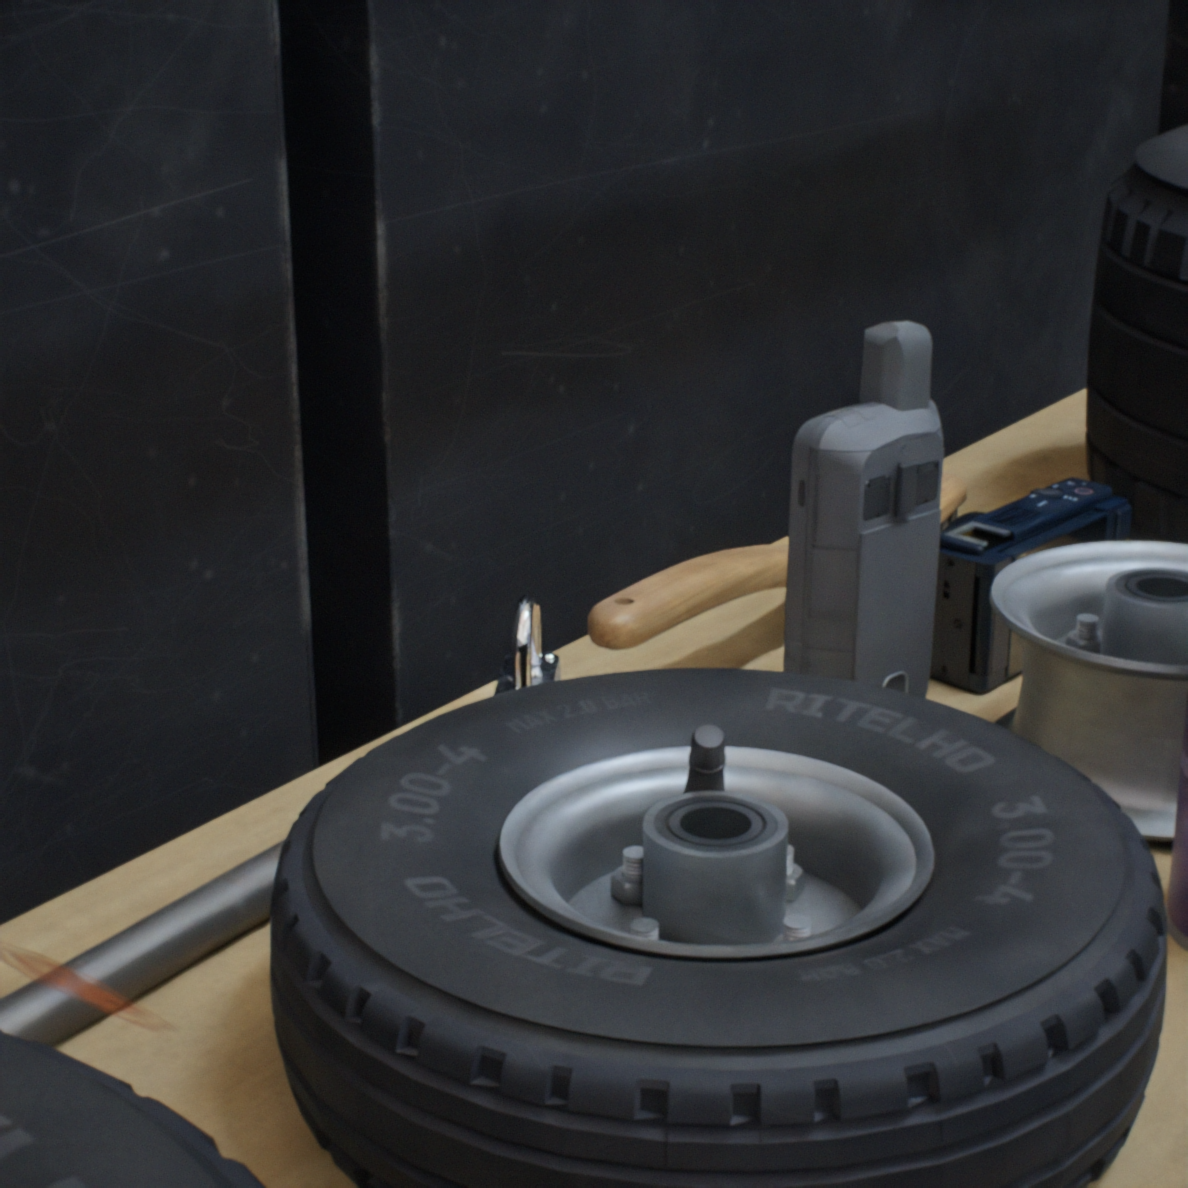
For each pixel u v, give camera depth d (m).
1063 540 0.931
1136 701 0.788
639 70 1.071
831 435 0.809
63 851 0.891
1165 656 0.809
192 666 0.925
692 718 0.719
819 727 0.712
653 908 0.647
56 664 0.867
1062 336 1.489
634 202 1.090
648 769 0.702
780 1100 0.538
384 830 0.641
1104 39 1.442
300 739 0.986
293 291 0.995
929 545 0.843
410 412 0.996
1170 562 0.871
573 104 1.038
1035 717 0.824
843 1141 0.541
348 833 0.641
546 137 1.028
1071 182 1.450
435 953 0.581
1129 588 0.820
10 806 0.864
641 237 1.101
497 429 1.046
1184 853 0.726
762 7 1.138
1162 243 0.989
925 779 0.681
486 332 1.025
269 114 0.891
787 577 0.840
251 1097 0.658
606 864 0.690
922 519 0.836
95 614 0.877
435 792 0.667
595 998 0.560
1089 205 1.478
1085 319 1.510
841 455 0.809
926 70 1.278
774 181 1.181
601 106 1.054
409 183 0.963
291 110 0.964
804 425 0.821
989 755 0.685
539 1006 0.559
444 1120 0.567
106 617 0.882
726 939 0.639
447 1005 0.567
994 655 0.913
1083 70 1.429
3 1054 0.494
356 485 1.006
